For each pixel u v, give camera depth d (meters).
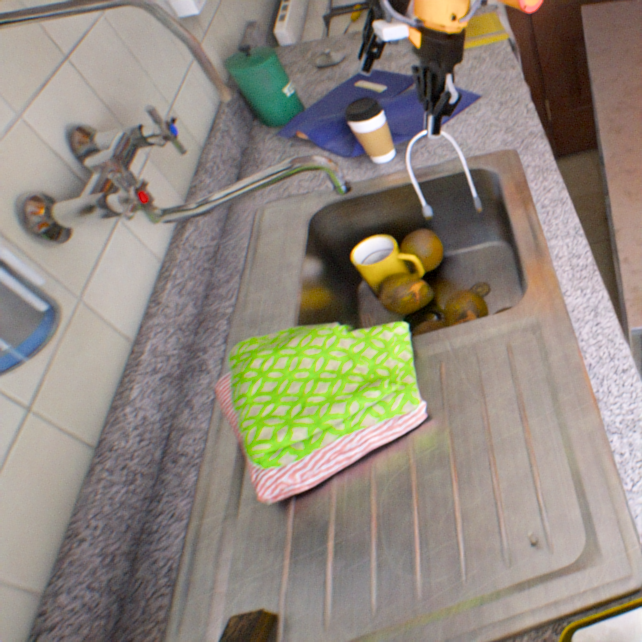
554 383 0.705
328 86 1.283
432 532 0.600
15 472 0.523
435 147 1.083
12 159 0.613
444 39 0.831
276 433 0.610
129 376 0.677
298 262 0.891
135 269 0.756
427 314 1.025
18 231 0.596
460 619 0.537
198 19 1.134
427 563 0.579
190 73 1.043
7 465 0.518
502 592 0.552
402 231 1.071
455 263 1.113
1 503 0.503
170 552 0.604
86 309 0.656
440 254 1.059
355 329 1.012
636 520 0.588
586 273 0.829
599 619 0.513
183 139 0.959
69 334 0.624
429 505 0.620
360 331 0.735
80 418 0.608
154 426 0.681
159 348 0.727
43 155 0.656
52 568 0.533
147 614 0.564
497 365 0.737
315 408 0.635
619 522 0.585
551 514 0.603
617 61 1.441
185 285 0.817
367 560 0.586
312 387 0.657
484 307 0.953
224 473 0.658
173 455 0.682
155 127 0.725
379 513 0.618
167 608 0.566
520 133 1.092
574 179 2.470
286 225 0.956
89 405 0.624
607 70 1.414
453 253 1.131
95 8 0.457
